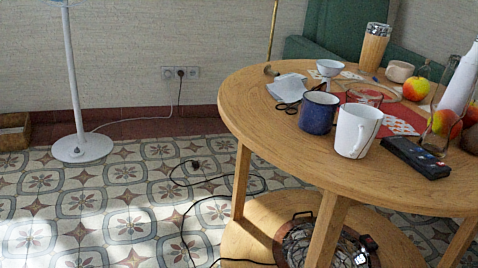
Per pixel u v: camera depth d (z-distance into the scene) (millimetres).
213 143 2186
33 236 1387
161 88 2328
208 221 1577
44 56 1993
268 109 907
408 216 1763
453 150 815
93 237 1427
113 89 2229
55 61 2029
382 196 627
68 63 1716
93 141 1994
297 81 1051
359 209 1570
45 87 2085
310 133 805
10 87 2010
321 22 2227
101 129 2188
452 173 722
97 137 2051
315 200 1591
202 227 1540
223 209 1657
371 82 1178
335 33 2231
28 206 1531
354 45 2310
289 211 1504
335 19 2196
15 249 1314
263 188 1834
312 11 2273
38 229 1424
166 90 2346
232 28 2275
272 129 810
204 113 2523
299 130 820
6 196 1565
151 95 2331
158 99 2361
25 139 1883
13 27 1850
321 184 662
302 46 2205
